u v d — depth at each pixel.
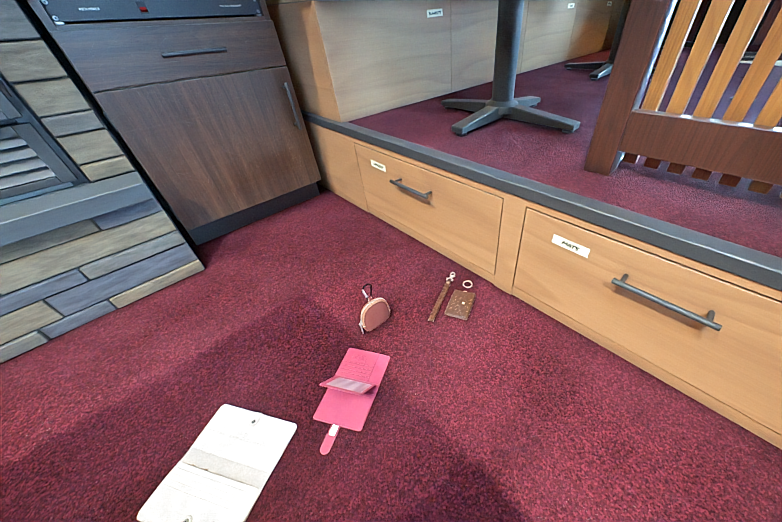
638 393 0.645
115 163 0.823
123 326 0.843
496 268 0.868
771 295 0.454
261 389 0.684
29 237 0.693
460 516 0.499
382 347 0.758
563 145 0.860
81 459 0.587
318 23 0.934
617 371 0.685
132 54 0.782
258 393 0.677
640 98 0.620
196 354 0.762
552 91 1.405
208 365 0.737
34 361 0.764
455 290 0.888
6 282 0.717
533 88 1.472
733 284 0.484
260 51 0.974
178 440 0.607
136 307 0.897
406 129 1.034
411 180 0.952
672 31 0.533
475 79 1.555
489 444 0.580
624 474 0.535
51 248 0.748
